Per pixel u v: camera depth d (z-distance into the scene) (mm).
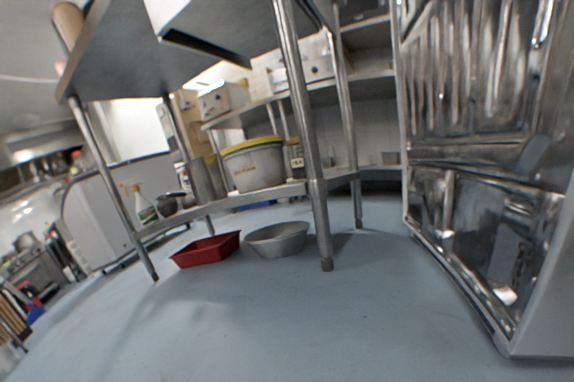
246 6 163
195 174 510
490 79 114
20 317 1240
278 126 1503
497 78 106
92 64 216
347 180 560
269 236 826
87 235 1260
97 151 454
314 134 335
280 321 478
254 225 1234
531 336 227
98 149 453
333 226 915
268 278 636
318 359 385
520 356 291
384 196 1413
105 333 690
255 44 294
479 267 330
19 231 2009
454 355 333
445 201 368
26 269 1979
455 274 410
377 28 518
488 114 150
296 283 580
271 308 520
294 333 442
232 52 328
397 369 339
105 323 760
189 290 718
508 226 224
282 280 609
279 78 838
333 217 1043
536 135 105
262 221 1277
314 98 1017
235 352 441
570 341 209
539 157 121
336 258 651
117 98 411
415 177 496
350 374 351
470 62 122
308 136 335
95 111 950
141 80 375
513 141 143
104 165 504
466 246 358
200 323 546
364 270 569
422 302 438
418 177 475
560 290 167
